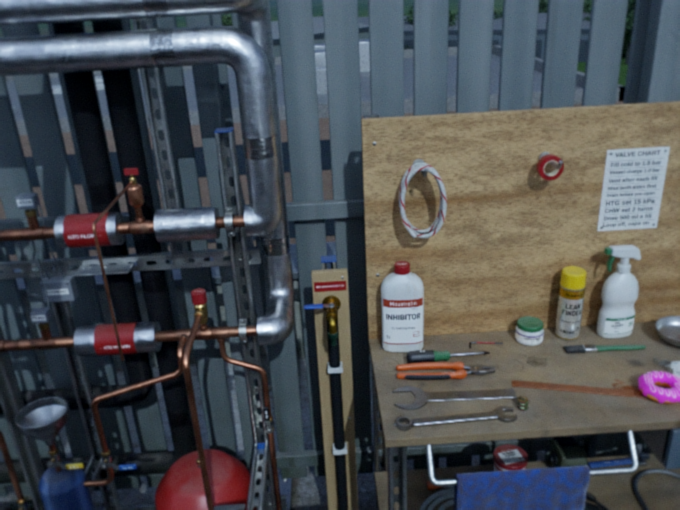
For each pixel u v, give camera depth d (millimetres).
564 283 1668
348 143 1787
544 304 1758
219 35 1299
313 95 1730
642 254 1708
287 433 2188
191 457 1784
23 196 1439
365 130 1542
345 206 1831
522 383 1548
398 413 1470
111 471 1625
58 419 1521
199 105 1639
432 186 1607
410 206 1626
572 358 1644
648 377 1493
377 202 1618
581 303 1680
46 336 1589
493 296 1741
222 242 1795
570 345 1701
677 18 1599
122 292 1693
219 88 1652
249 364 1654
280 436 2192
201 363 2060
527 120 1548
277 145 1424
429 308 1749
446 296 1736
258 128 1372
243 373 1975
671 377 1487
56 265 1639
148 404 2117
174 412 1854
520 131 1558
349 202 1827
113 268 1617
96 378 2067
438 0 1644
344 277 1744
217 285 3008
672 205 1654
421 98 1744
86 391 1798
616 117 1554
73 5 1259
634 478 1918
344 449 1942
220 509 1593
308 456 2194
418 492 1909
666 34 1614
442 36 1681
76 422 2135
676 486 1880
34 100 1705
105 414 2126
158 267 1652
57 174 1789
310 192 1841
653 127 1567
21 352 2017
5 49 1290
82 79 1472
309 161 1803
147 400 2110
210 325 2005
